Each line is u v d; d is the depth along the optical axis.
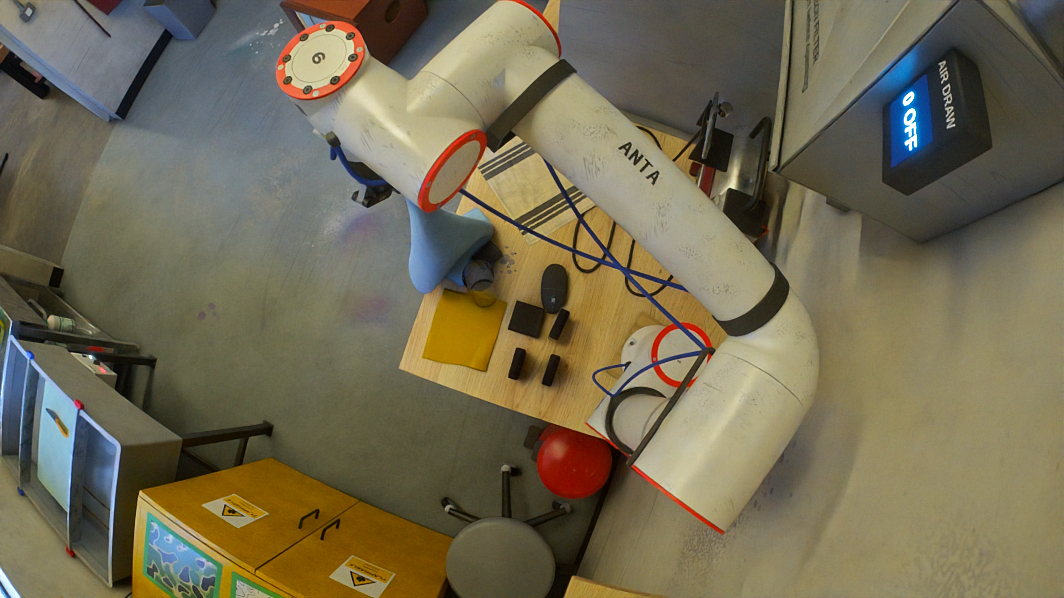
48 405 1.000
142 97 2.186
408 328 1.948
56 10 1.224
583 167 0.380
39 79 2.088
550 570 1.305
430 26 2.204
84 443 0.987
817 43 0.403
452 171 0.363
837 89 0.343
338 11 1.722
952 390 0.348
